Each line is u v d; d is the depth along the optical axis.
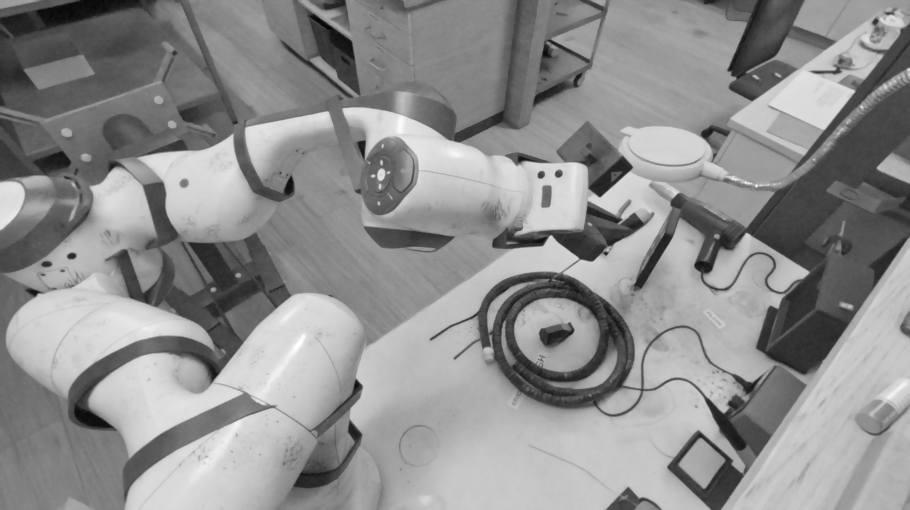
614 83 3.083
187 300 1.680
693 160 0.611
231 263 1.981
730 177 0.592
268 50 3.187
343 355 0.422
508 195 0.415
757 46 2.181
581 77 2.961
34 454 1.460
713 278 0.955
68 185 0.470
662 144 0.641
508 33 2.298
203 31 3.328
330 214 2.194
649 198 1.107
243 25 3.414
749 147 1.532
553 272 0.915
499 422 0.744
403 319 1.835
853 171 0.867
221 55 3.118
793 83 1.595
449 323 0.860
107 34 2.784
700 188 1.752
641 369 0.811
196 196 0.481
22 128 2.166
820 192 0.929
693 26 3.709
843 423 0.288
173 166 0.492
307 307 0.428
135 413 0.366
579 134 0.474
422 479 0.685
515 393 0.776
